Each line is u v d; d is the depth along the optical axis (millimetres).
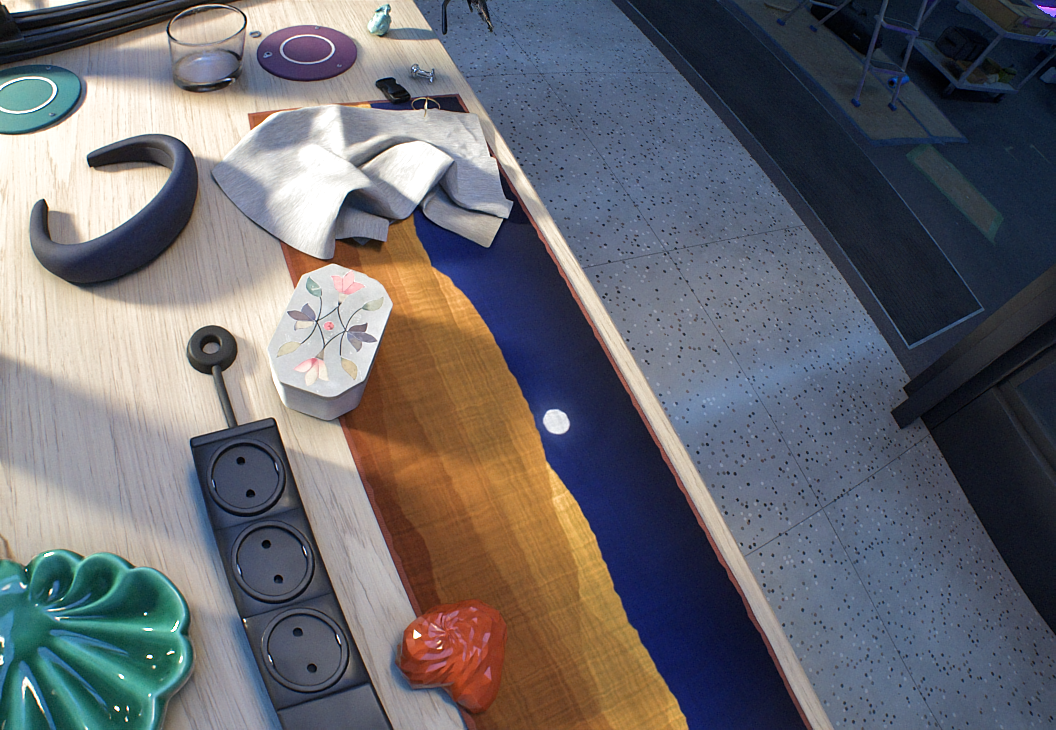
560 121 2259
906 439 1897
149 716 269
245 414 416
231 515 340
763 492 1641
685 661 400
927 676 1446
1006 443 1684
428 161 546
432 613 354
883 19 2886
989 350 1576
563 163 2132
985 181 3292
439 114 617
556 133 2213
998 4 3355
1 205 439
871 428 1877
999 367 1671
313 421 428
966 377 1660
